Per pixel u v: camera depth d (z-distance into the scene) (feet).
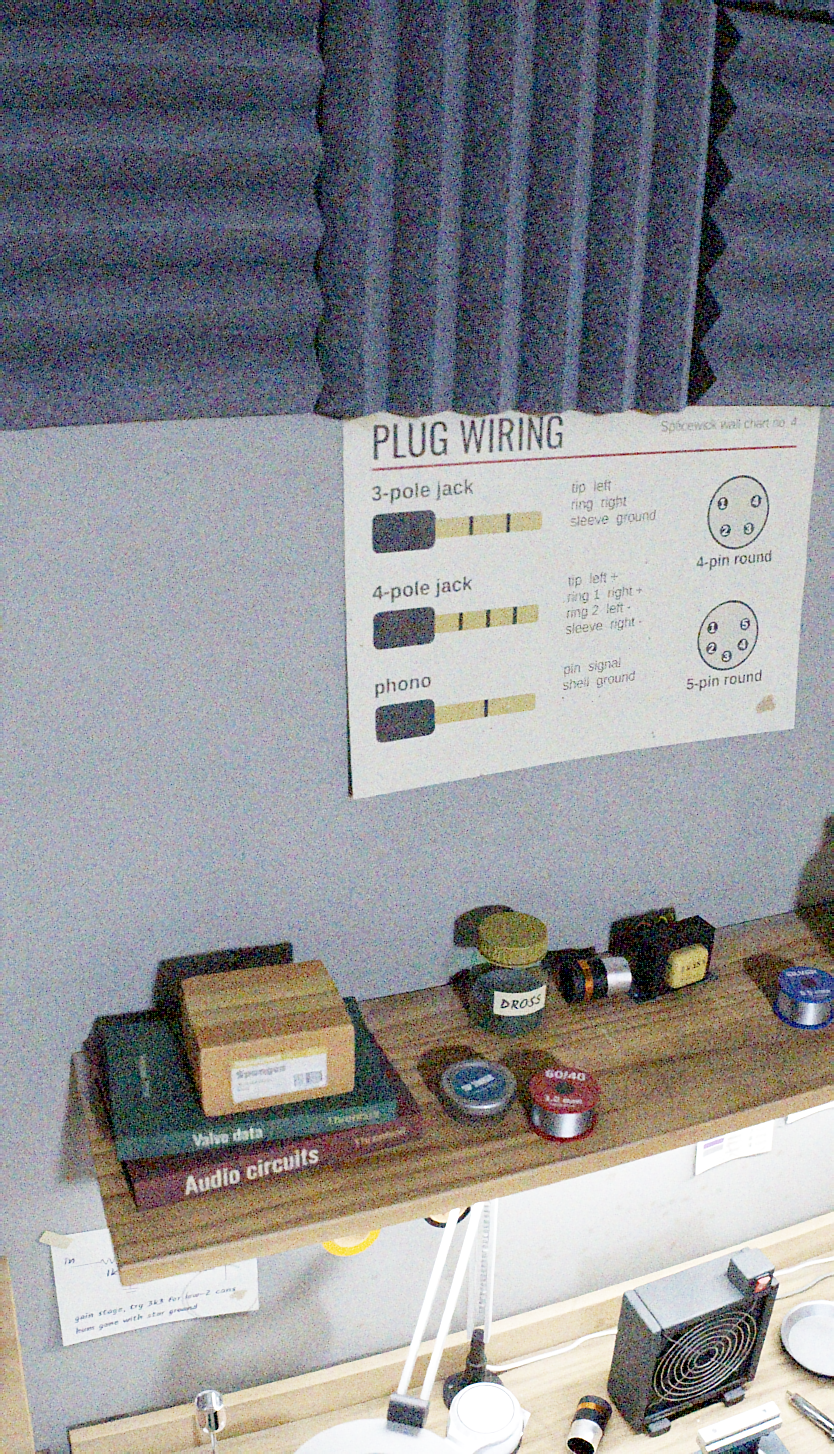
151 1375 3.809
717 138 2.870
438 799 3.366
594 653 3.360
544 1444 3.941
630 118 2.717
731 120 2.813
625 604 3.337
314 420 2.857
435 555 3.088
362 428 2.898
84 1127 3.354
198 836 3.149
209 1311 3.762
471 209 2.722
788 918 3.979
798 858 3.950
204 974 3.308
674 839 3.724
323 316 2.712
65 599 2.802
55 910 3.081
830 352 3.208
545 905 3.638
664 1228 4.435
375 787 3.235
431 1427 4.001
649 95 2.730
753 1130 4.383
